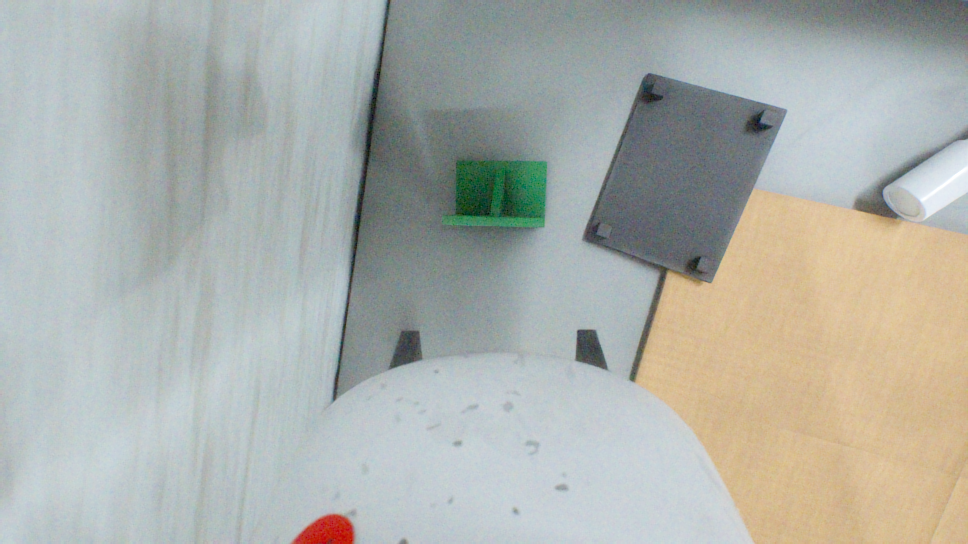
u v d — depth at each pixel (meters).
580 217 0.225
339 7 0.187
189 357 0.141
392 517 0.052
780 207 0.208
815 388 0.216
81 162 0.097
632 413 0.068
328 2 0.179
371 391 0.075
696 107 0.206
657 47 0.211
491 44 0.221
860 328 0.210
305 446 0.073
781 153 0.209
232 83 0.136
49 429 0.102
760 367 0.218
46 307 0.096
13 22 0.081
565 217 0.226
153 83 0.110
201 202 0.133
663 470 0.060
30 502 0.101
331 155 0.205
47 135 0.090
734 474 0.227
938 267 0.202
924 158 0.201
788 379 0.217
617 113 0.217
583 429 0.062
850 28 0.199
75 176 0.097
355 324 0.250
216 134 0.134
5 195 0.085
